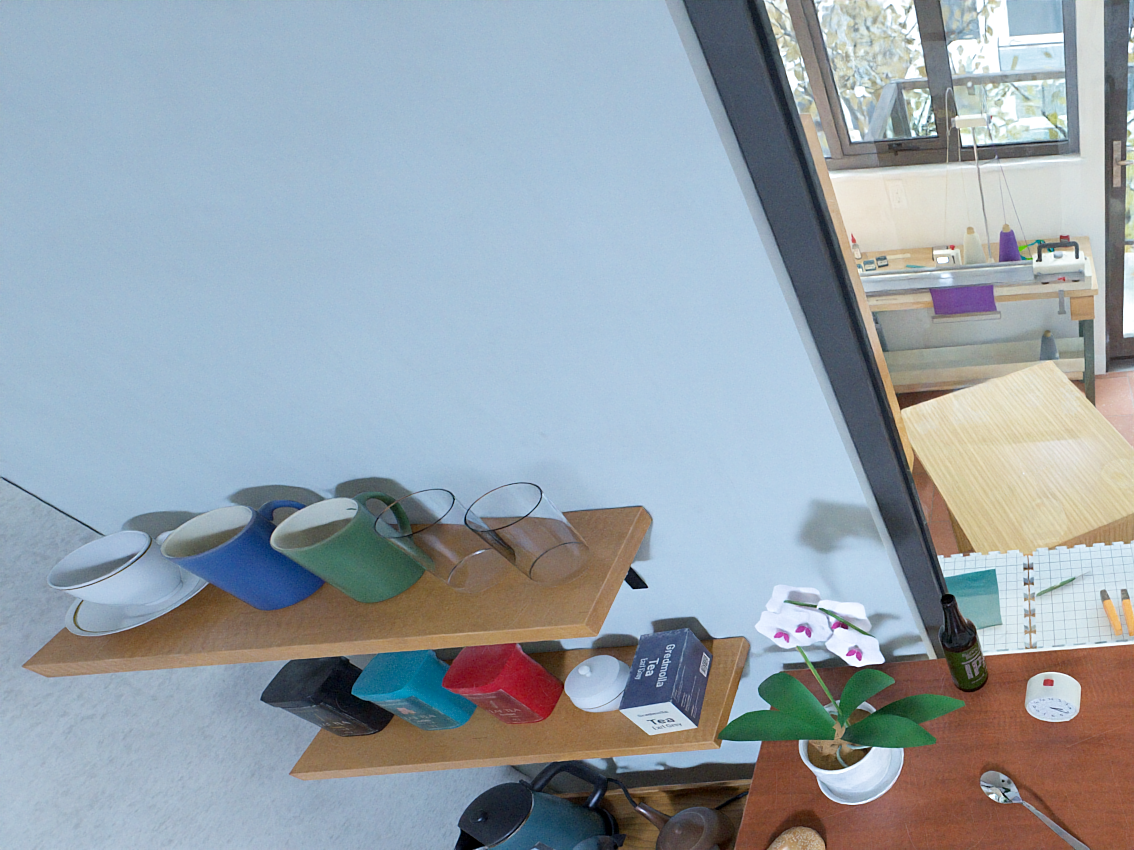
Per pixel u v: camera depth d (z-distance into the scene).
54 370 0.659
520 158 0.543
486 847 1.128
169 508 0.803
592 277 0.621
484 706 0.947
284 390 0.691
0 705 0.736
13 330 0.626
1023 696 1.078
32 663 0.724
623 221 0.585
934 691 1.091
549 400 0.720
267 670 0.983
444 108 0.514
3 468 0.744
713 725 0.978
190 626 0.748
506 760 0.965
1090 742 1.022
